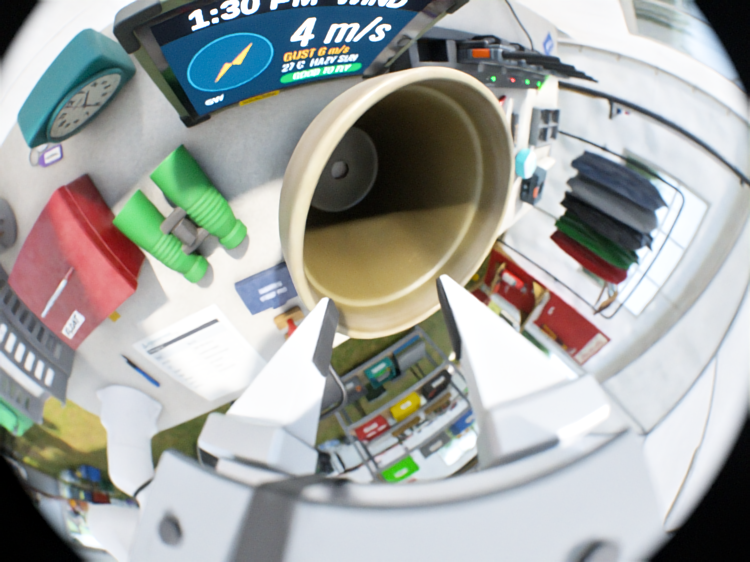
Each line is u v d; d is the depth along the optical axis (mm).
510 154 191
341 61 200
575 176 1162
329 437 3548
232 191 273
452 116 194
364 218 361
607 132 888
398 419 2082
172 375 352
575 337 1673
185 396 399
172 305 295
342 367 2152
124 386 283
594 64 682
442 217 303
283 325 424
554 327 1922
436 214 308
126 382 286
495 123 169
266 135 259
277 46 135
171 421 411
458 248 291
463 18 267
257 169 277
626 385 1205
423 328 2655
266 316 414
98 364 230
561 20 419
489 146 205
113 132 140
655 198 584
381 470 1439
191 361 365
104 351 235
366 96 100
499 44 203
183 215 217
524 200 694
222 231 254
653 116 250
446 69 110
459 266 283
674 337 676
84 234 122
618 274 964
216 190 237
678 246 604
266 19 97
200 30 76
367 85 109
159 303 280
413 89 151
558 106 1139
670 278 707
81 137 110
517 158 557
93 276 143
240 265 335
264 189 297
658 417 681
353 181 350
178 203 204
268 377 62
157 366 322
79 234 117
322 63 192
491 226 257
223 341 386
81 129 97
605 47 499
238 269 336
